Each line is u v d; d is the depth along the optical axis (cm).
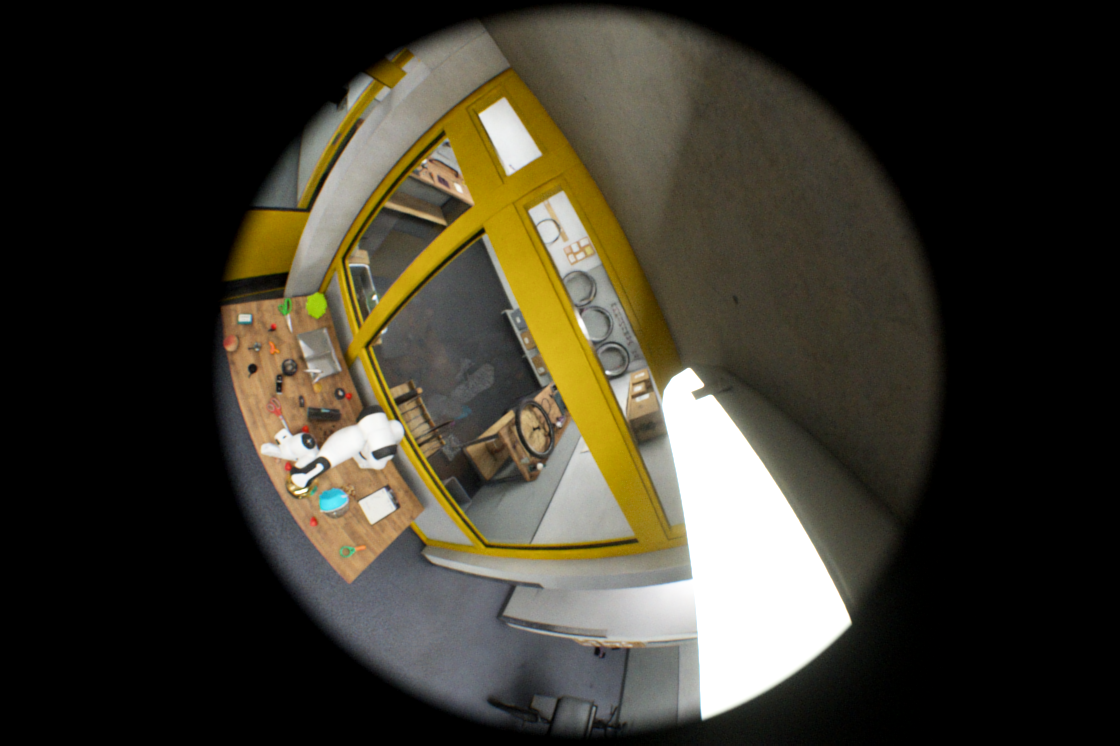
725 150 6.7
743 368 18.5
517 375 438.1
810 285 6.4
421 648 88.7
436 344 279.3
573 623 148.2
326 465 49.9
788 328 9.3
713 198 10.4
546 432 291.6
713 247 14.2
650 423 201.3
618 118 14.3
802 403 9.8
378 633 72.2
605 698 176.5
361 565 65.6
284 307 68.3
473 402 308.5
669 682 201.0
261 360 53.5
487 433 284.3
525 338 468.7
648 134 12.0
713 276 17.0
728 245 11.9
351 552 64.6
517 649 157.1
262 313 55.1
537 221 438.3
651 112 9.4
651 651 288.7
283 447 45.1
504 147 268.9
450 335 309.5
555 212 425.5
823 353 6.9
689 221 15.8
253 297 74.2
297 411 68.5
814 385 8.2
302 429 67.7
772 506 6.2
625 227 55.4
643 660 272.3
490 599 179.6
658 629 117.5
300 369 75.1
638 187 23.6
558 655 190.0
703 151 8.2
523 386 443.0
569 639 224.9
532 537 141.0
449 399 270.5
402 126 54.0
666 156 12.2
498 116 201.8
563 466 228.6
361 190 71.9
